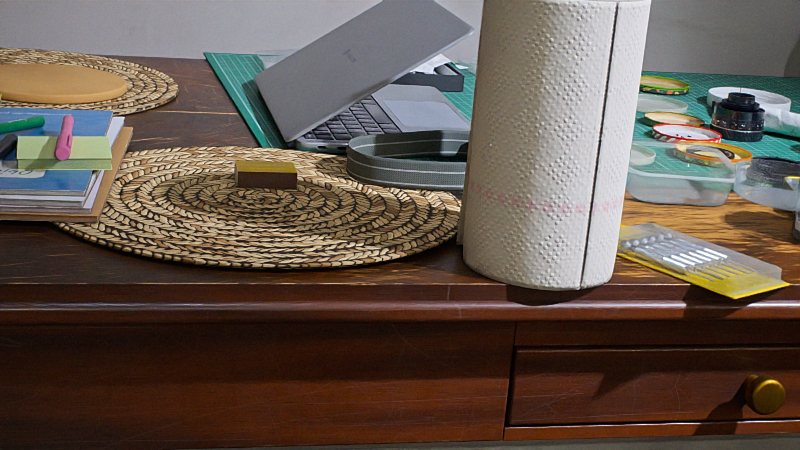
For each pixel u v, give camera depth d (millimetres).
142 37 1884
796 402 1223
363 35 1597
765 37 2101
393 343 1118
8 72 1599
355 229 1165
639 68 1075
